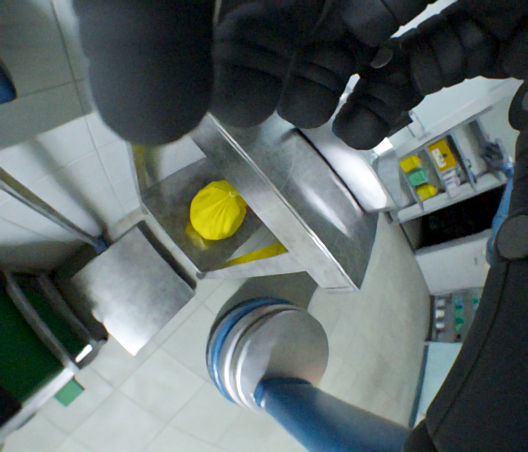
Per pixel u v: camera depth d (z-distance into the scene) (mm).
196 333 706
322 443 221
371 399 1042
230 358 557
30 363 170
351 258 164
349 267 157
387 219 2325
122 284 565
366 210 207
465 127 1259
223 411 583
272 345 597
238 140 140
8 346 151
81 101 205
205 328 736
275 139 166
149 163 579
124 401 411
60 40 107
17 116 125
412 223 3228
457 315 1951
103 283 523
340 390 939
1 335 150
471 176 1255
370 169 167
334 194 186
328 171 197
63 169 275
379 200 185
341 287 167
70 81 161
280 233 173
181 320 697
